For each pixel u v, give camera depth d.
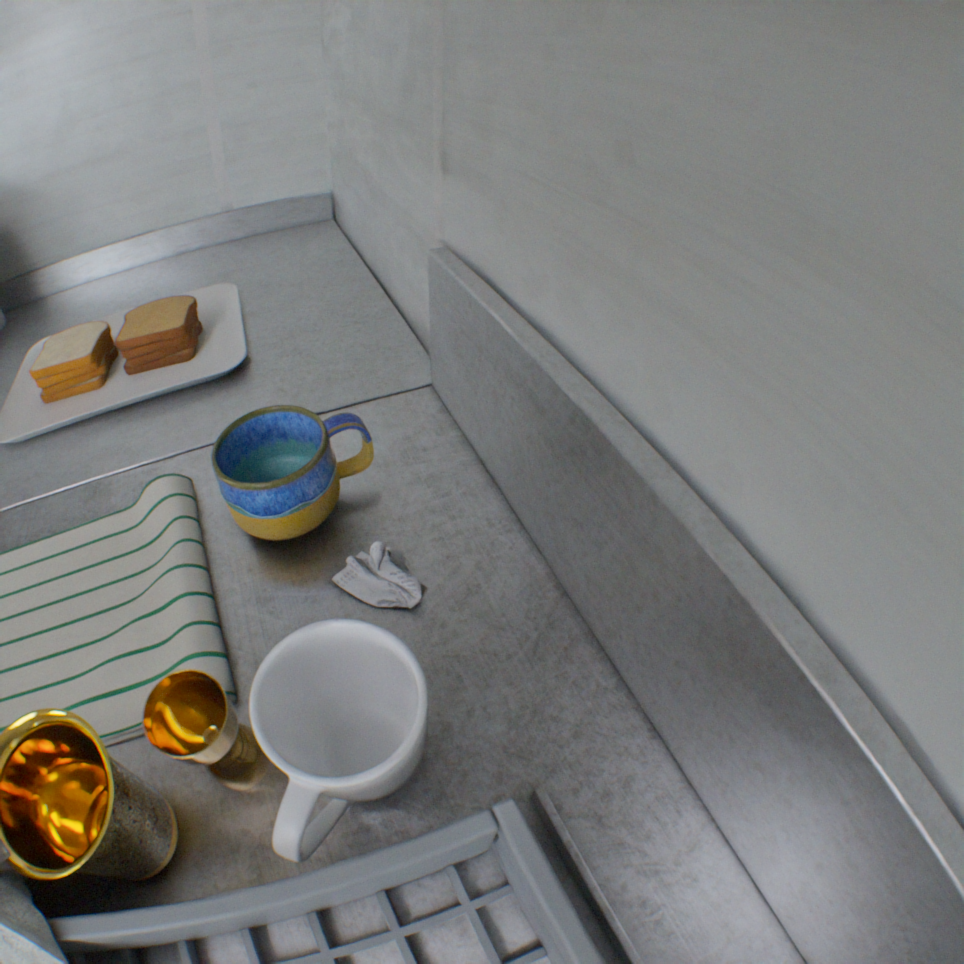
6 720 0.277
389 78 0.520
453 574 0.413
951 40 0.084
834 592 0.199
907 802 0.139
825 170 0.149
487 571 0.415
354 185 0.806
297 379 0.596
